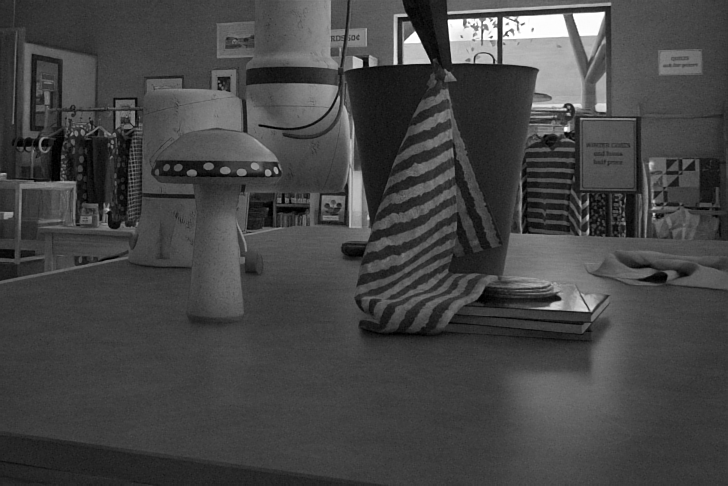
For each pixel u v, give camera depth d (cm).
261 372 71.2
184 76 787.5
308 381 68.4
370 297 90.1
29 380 67.8
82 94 801.3
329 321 94.9
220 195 94.4
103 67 822.4
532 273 140.2
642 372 72.7
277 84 147.1
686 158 622.9
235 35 772.2
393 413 59.8
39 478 54.8
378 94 122.4
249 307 103.7
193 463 50.1
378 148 123.0
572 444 53.5
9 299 107.8
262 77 148.5
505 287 93.7
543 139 447.7
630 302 110.8
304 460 50.1
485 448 52.6
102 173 629.8
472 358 77.3
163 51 799.5
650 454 51.8
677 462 50.4
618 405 62.4
